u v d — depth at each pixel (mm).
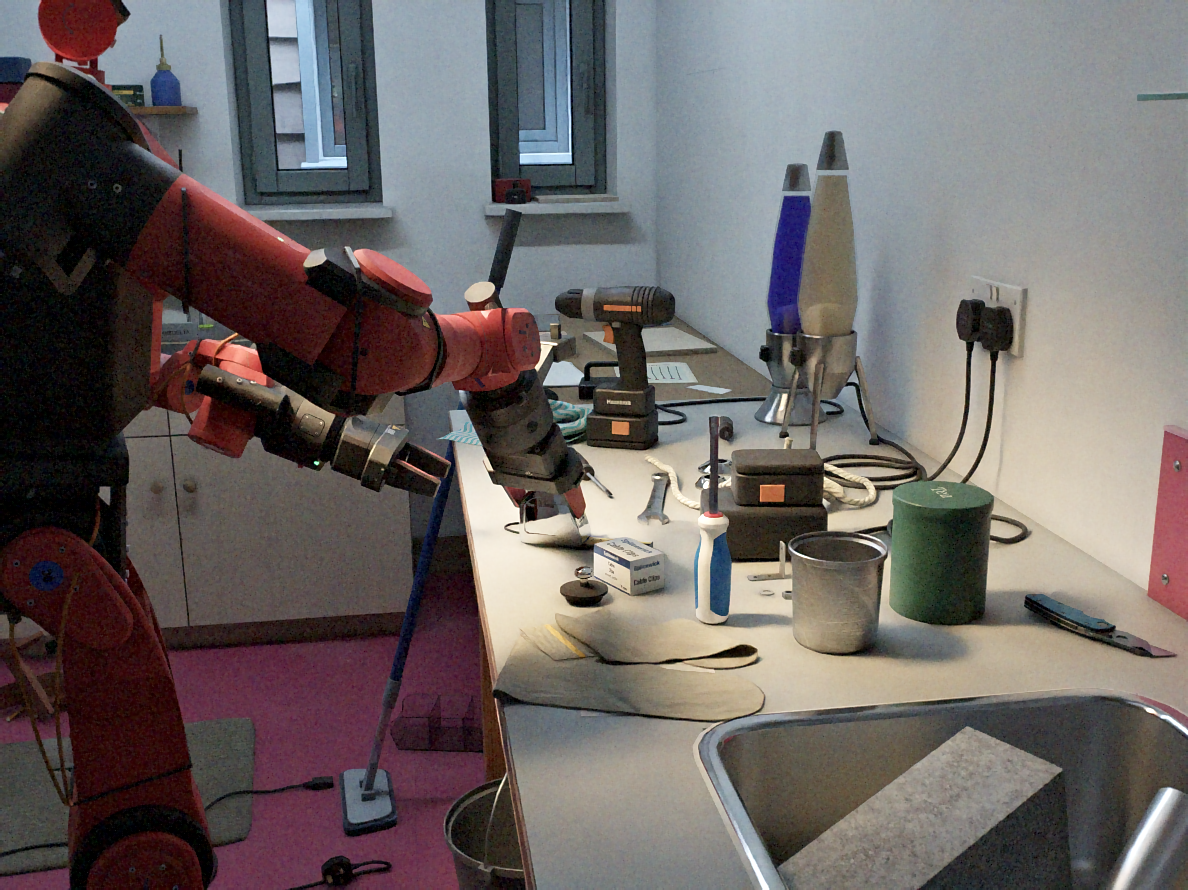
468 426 2087
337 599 3442
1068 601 1315
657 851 875
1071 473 1488
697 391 2605
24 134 949
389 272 1056
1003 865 928
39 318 1113
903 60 1917
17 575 1183
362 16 3767
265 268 999
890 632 1242
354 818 2555
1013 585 1362
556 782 969
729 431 1998
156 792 1319
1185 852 912
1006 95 1599
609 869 855
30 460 1186
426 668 3310
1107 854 1110
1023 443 1601
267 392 1418
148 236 977
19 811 2628
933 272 1848
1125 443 1372
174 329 3542
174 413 3255
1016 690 1113
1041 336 1542
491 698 2271
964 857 895
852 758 1071
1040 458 1560
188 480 3277
